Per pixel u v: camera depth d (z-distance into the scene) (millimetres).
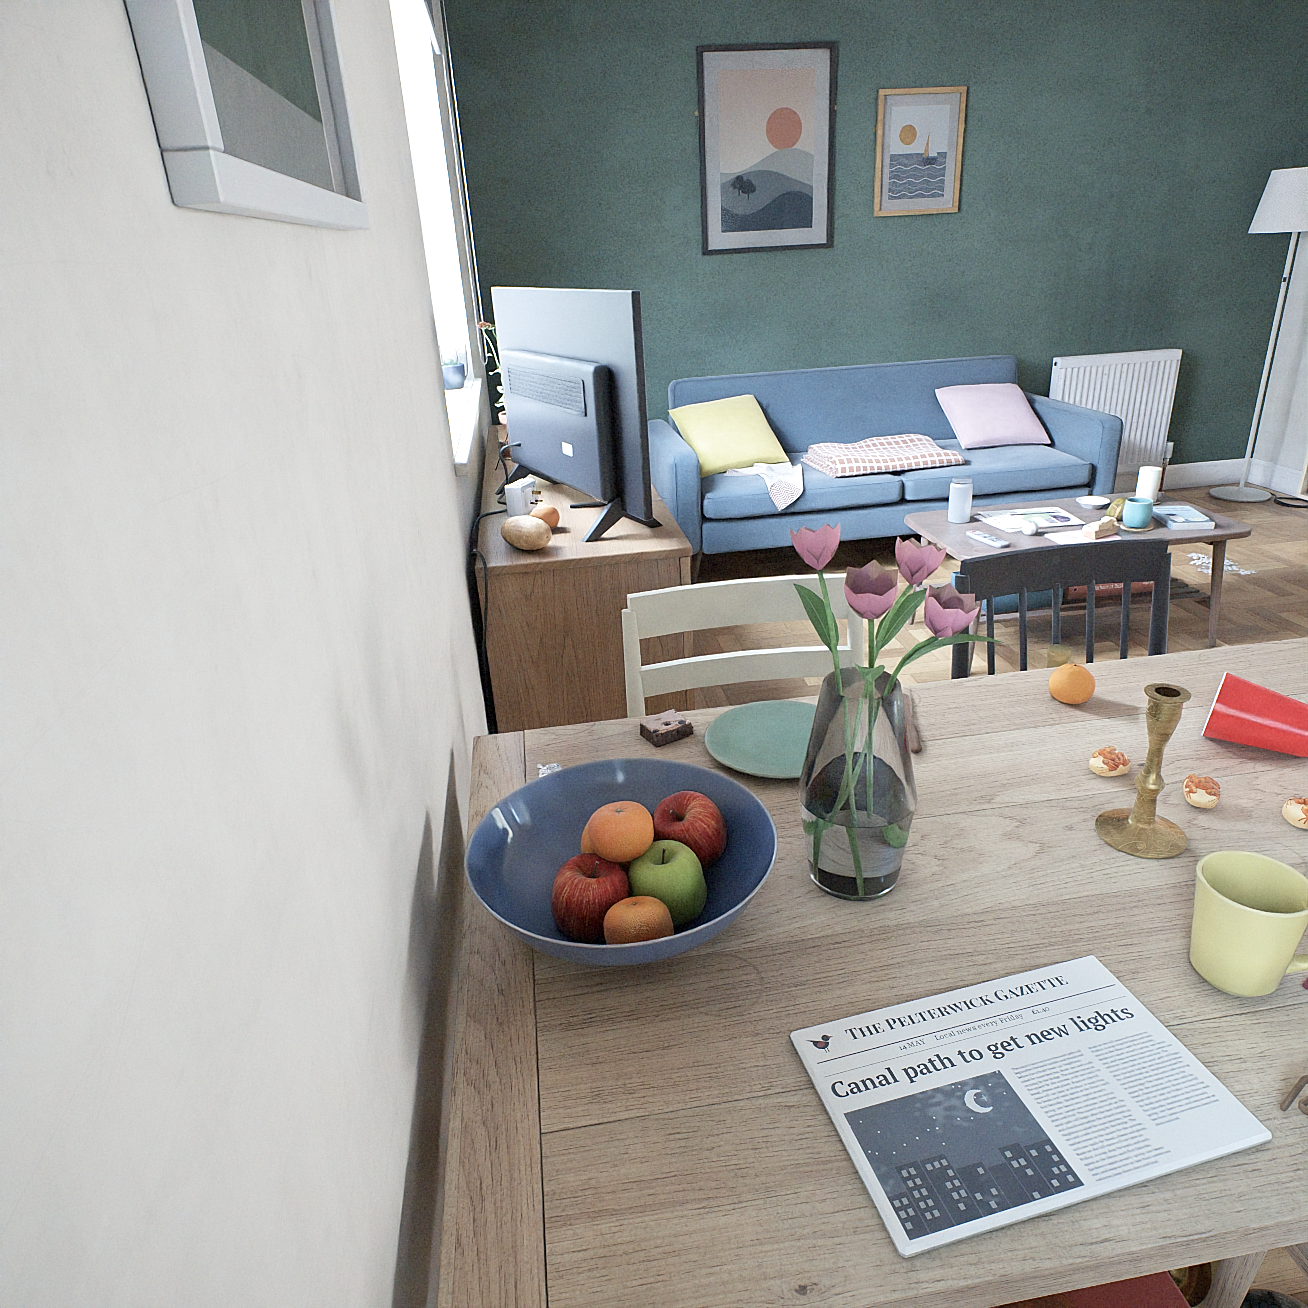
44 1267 233
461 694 1454
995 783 1083
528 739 1239
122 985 288
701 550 3846
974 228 4277
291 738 500
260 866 427
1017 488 3846
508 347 2230
